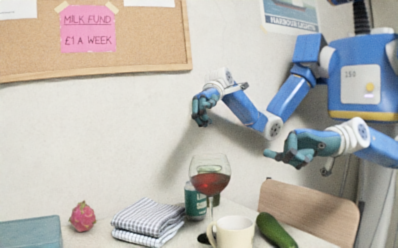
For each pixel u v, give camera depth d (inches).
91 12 33.91
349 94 34.14
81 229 33.14
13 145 33.62
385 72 29.30
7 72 31.76
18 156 33.98
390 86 29.00
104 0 34.23
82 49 34.23
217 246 24.37
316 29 47.73
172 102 39.66
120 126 37.70
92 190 37.58
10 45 31.42
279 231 25.66
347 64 34.05
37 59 32.70
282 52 45.26
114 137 37.63
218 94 31.79
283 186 36.71
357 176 58.04
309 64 39.11
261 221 28.22
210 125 42.12
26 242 25.26
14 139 33.57
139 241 29.09
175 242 29.58
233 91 32.87
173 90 39.48
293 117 47.75
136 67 36.54
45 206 35.82
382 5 50.68
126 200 39.31
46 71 33.05
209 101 28.80
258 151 45.84
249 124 39.59
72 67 34.18
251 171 45.87
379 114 30.45
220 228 23.48
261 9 42.78
